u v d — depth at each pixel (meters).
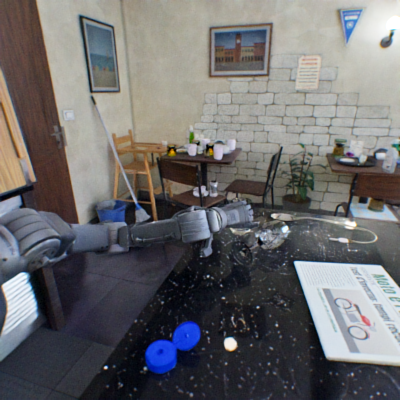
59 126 2.389
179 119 3.341
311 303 0.602
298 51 2.730
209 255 0.789
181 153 2.914
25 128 2.094
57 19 2.312
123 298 2.005
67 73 2.474
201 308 0.599
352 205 2.306
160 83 3.251
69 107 2.539
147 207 3.547
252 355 0.493
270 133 3.079
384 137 2.771
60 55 2.382
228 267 0.736
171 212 3.399
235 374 0.460
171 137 3.455
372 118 2.749
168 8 2.936
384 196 1.960
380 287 0.649
